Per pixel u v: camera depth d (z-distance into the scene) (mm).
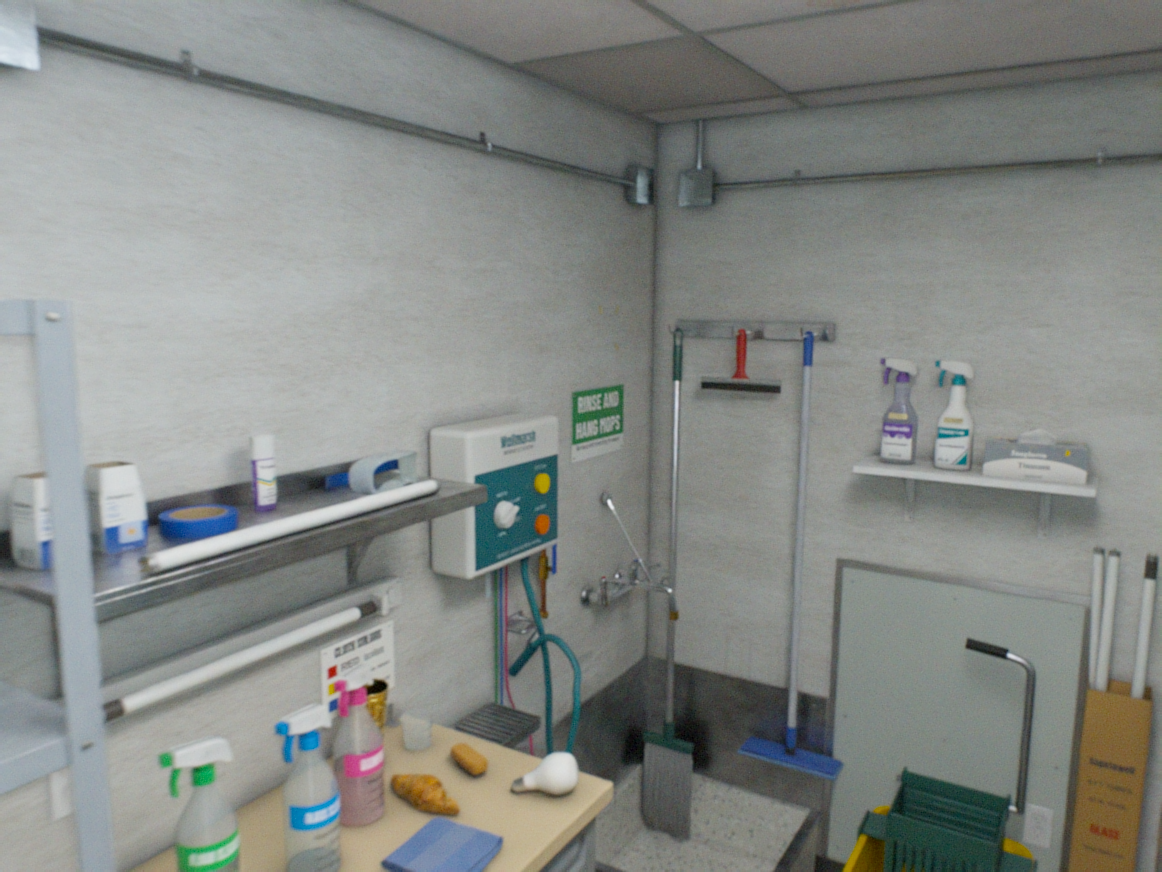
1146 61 1979
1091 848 2226
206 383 1442
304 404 1621
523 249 2169
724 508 2763
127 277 1312
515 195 2121
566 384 2393
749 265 2622
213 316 1442
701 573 2834
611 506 2614
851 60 1997
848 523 2563
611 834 2781
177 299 1385
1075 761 2320
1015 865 2203
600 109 2422
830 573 2610
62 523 840
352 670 1503
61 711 916
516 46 1898
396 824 1520
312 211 1599
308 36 1558
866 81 2192
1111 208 2131
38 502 1133
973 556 2395
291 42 1528
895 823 2249
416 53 1792
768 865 2786
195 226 1401
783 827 2755
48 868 1286
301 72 1552
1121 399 2169
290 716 1328
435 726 1873
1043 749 2360
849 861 2234
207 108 1401
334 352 1672
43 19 1182
